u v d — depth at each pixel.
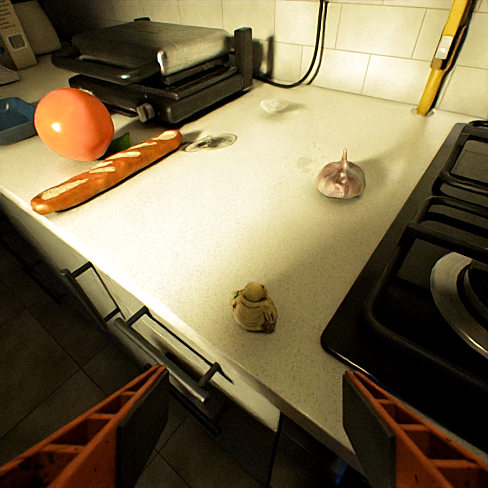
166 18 0.828
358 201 0.378
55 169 0.459
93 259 0.341
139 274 0.305
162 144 0.461
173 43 0.507
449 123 0.524
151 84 0.557
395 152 0.461
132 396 0.072
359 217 0.356
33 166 0.468
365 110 0.577
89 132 0.402
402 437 0.055
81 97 0.396
